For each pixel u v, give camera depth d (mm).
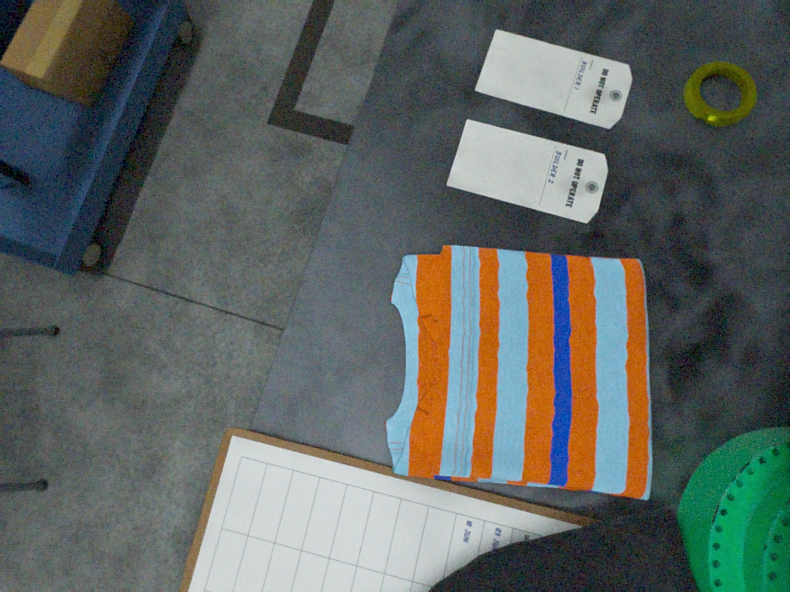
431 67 436
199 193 1399
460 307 385
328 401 389
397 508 369
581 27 435
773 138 408
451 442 369
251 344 1314
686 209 401
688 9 432
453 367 381
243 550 370
